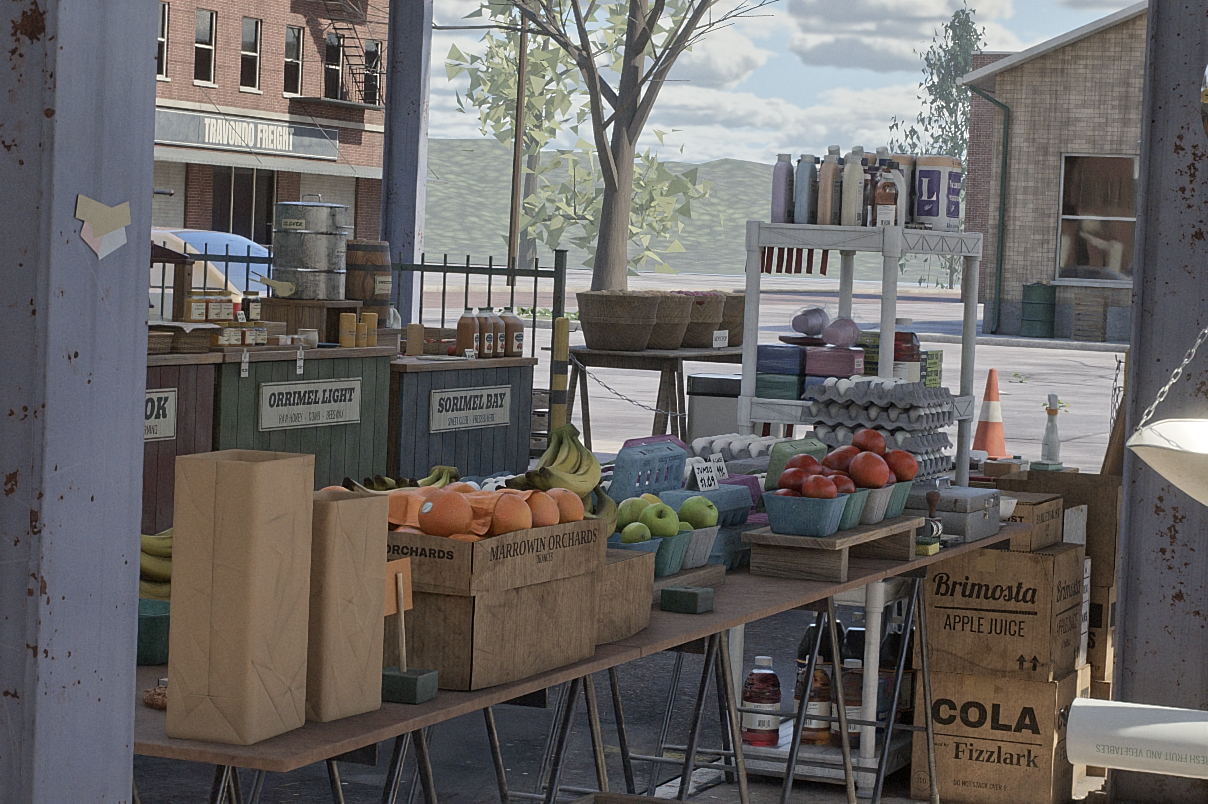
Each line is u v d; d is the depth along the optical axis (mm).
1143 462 7038
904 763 7336
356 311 12734
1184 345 6989
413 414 12994
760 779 7272
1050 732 6955
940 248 7370
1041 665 6930
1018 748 6986
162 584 4294
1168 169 6990
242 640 3371
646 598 4539
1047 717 6956
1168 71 6982
